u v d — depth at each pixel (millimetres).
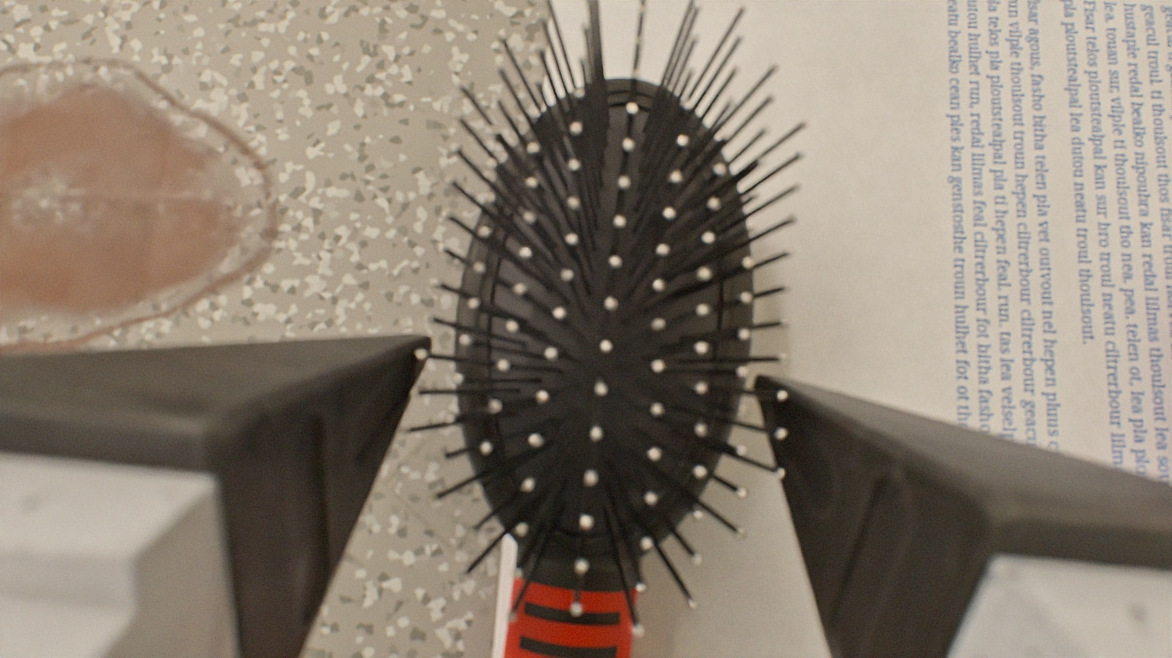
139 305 131
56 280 131
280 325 131
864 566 62
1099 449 129
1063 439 130
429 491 126
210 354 60
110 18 141
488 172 137
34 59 139
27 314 130
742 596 123
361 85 140
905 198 137
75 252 132
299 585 58
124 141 136
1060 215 137
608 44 142
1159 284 135
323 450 59
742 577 124
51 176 134
